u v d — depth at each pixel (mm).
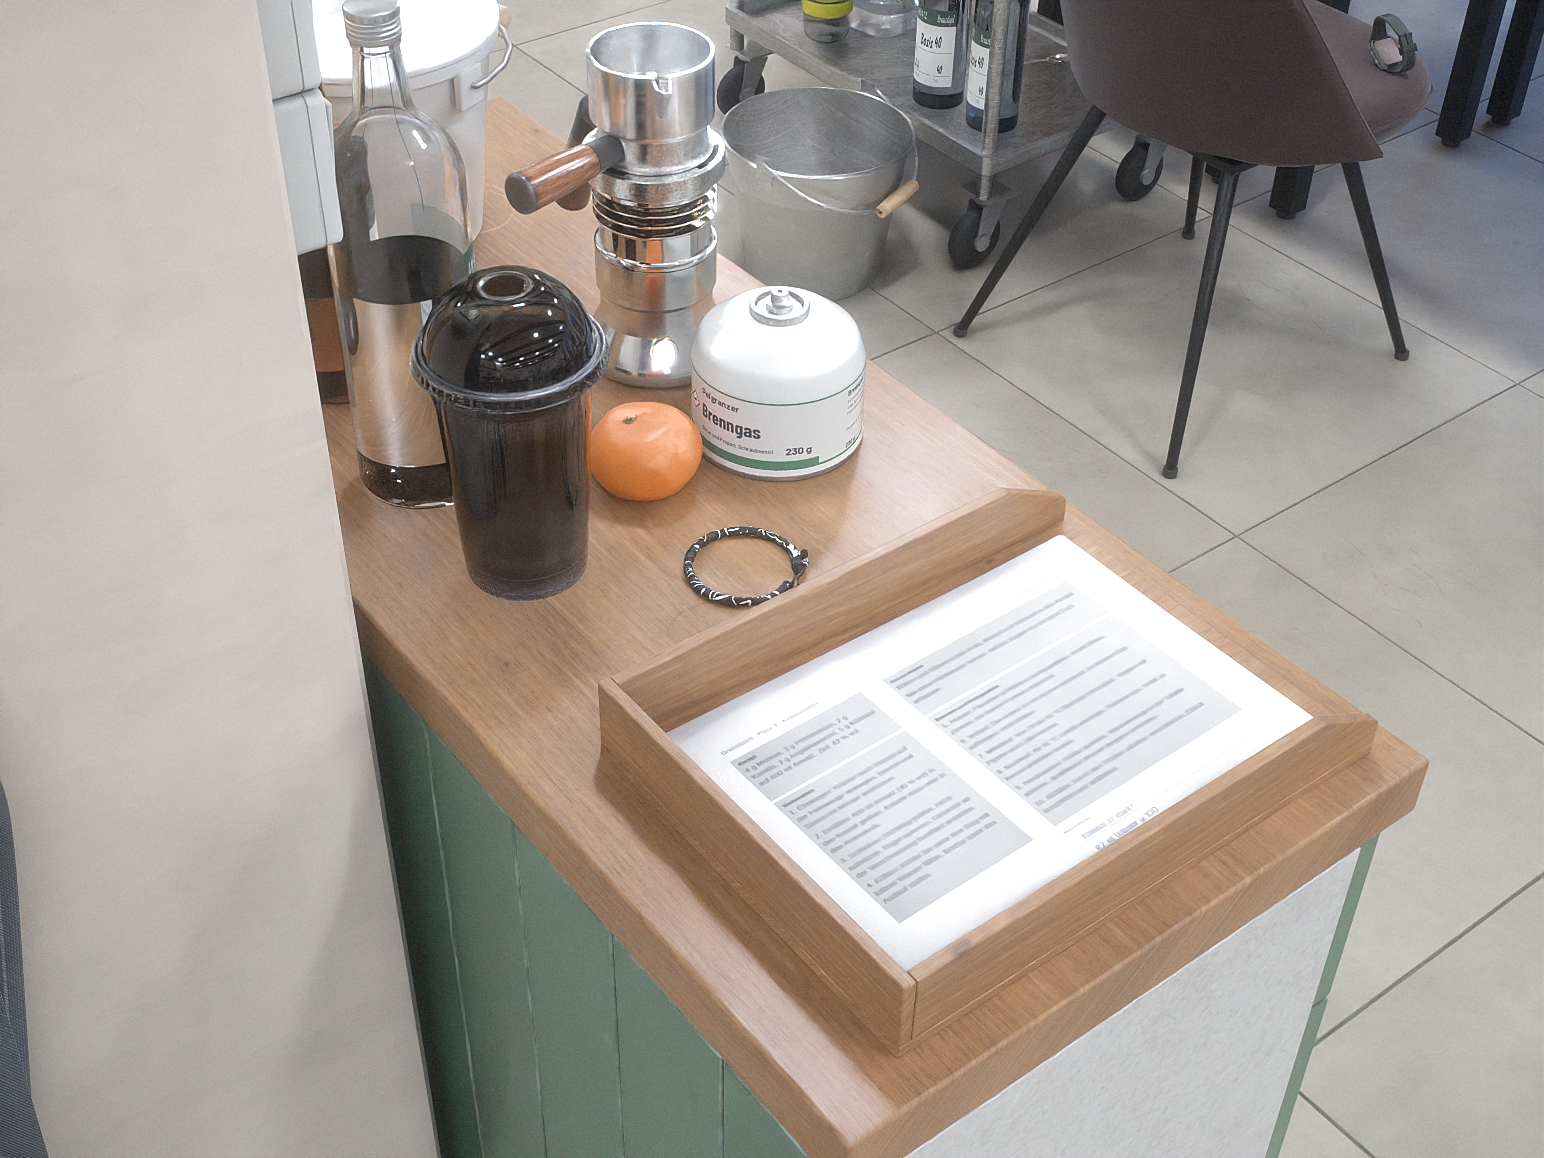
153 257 868
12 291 835
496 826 1073
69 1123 1130
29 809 990
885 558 1088
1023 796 1004
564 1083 1155
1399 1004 1985
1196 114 2453
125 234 854
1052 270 3067
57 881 1027
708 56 1205
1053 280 3044
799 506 1198
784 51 3231
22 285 837
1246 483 2652
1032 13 3320
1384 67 2550
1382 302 2829
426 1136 1360
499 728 1046
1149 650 1092
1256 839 995
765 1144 931
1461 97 3340
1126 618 1112
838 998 913
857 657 1083
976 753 1027
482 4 1355
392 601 1123
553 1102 1189
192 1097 1185
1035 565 1147
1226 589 2481
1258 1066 1130
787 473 1214
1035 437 2725
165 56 822
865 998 890
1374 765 1037
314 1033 1225
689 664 1029
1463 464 2695
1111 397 2803
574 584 1138
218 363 919
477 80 1321
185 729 1026
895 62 3216
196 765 1044
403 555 1155
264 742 1066
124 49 809
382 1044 1274
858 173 2812
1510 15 3835
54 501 903
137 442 914
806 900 900
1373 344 2922
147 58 818
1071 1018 926
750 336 1183
